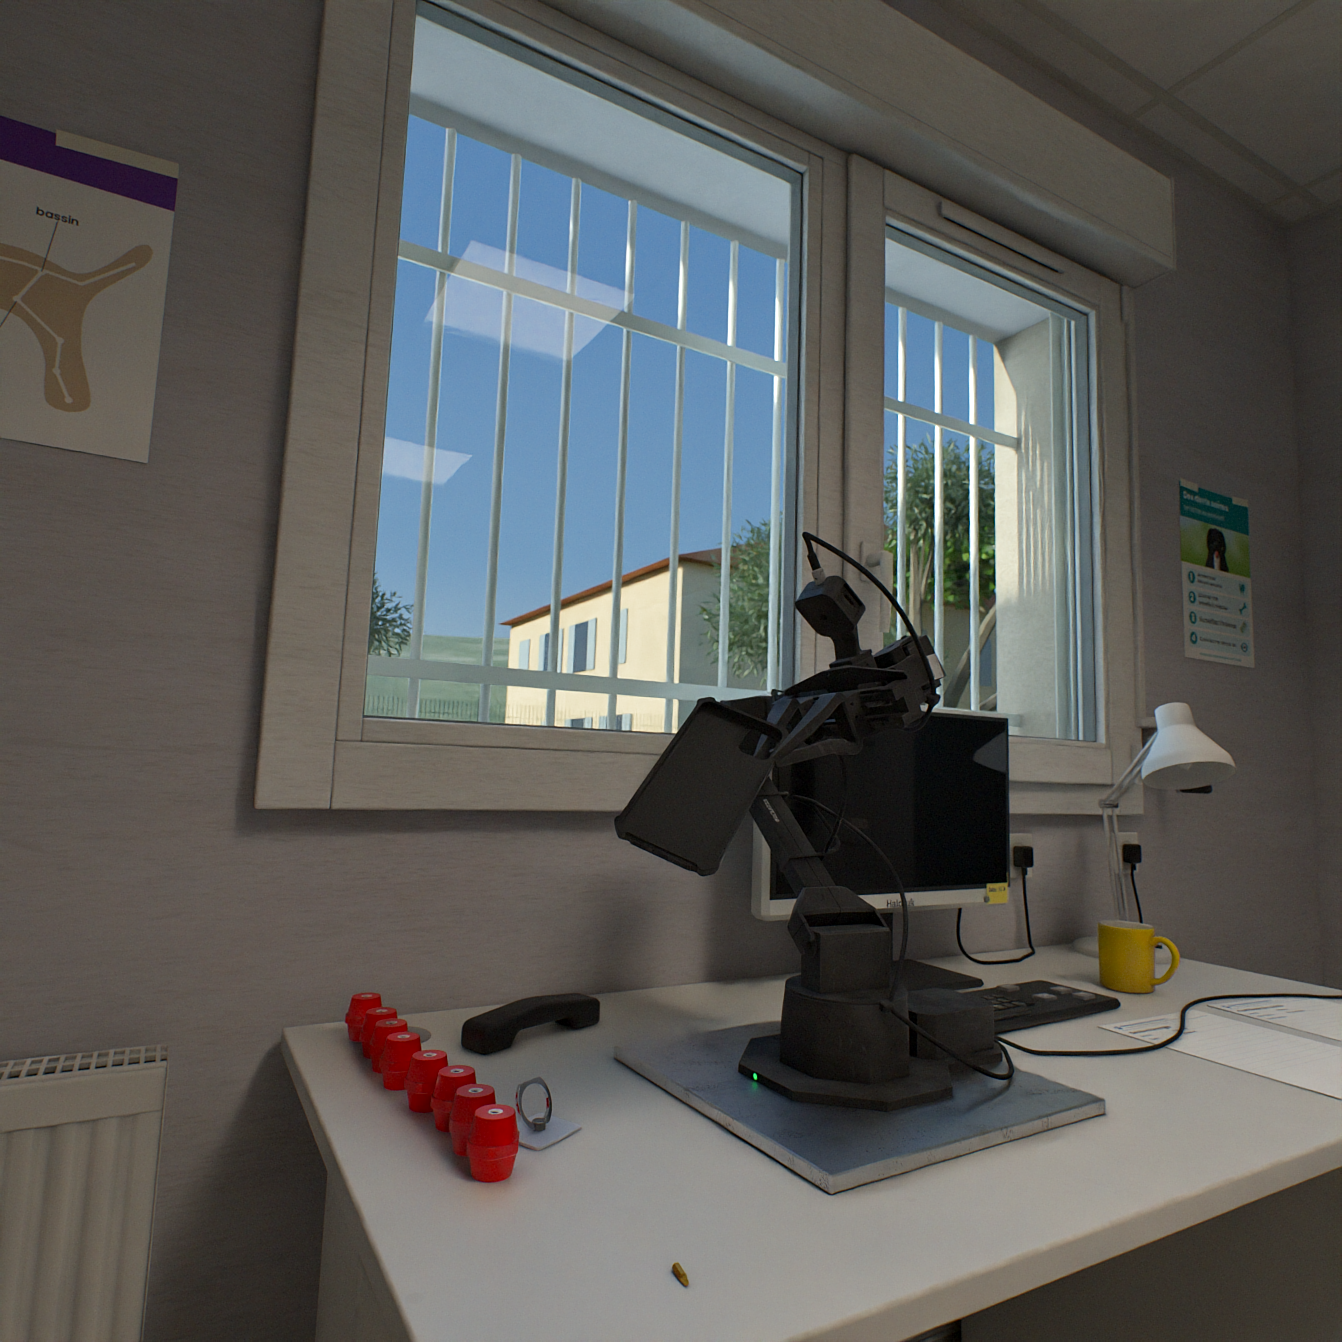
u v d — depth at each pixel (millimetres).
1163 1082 924
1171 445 2068
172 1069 969
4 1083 820
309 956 1047
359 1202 617
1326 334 2337
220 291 1059
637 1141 733
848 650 784
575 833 1231
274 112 1108
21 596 936
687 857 628
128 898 961
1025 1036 1074
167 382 1022
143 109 1033
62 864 934
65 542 959
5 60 969
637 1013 1118
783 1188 659
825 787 1282
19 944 910
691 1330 488
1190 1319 1144
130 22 1034
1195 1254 1146
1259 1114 842
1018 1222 620
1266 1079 944
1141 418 2015
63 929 930
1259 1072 962
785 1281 538
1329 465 2304
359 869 1084
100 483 980
